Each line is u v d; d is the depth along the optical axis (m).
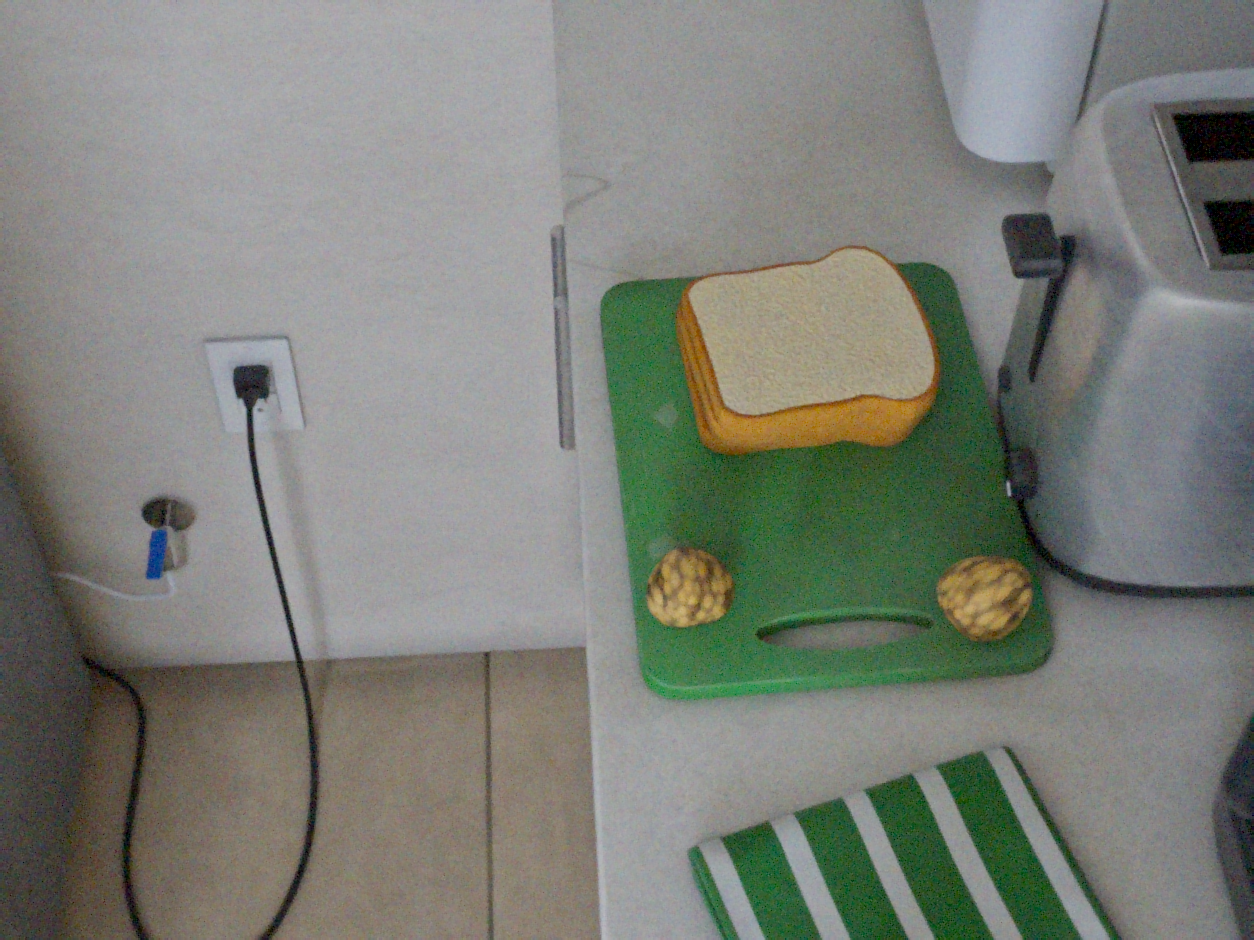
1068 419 0.857
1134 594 0.906
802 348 0.949
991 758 0.847
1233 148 0.862
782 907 0.802
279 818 1.876
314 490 1.785
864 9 1.200
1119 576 0.896
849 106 1.141
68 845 1.792
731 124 1.131
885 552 0.918
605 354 1.001
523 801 1.888
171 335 1.618
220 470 1.755
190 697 1.964
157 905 1.817
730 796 0.847
